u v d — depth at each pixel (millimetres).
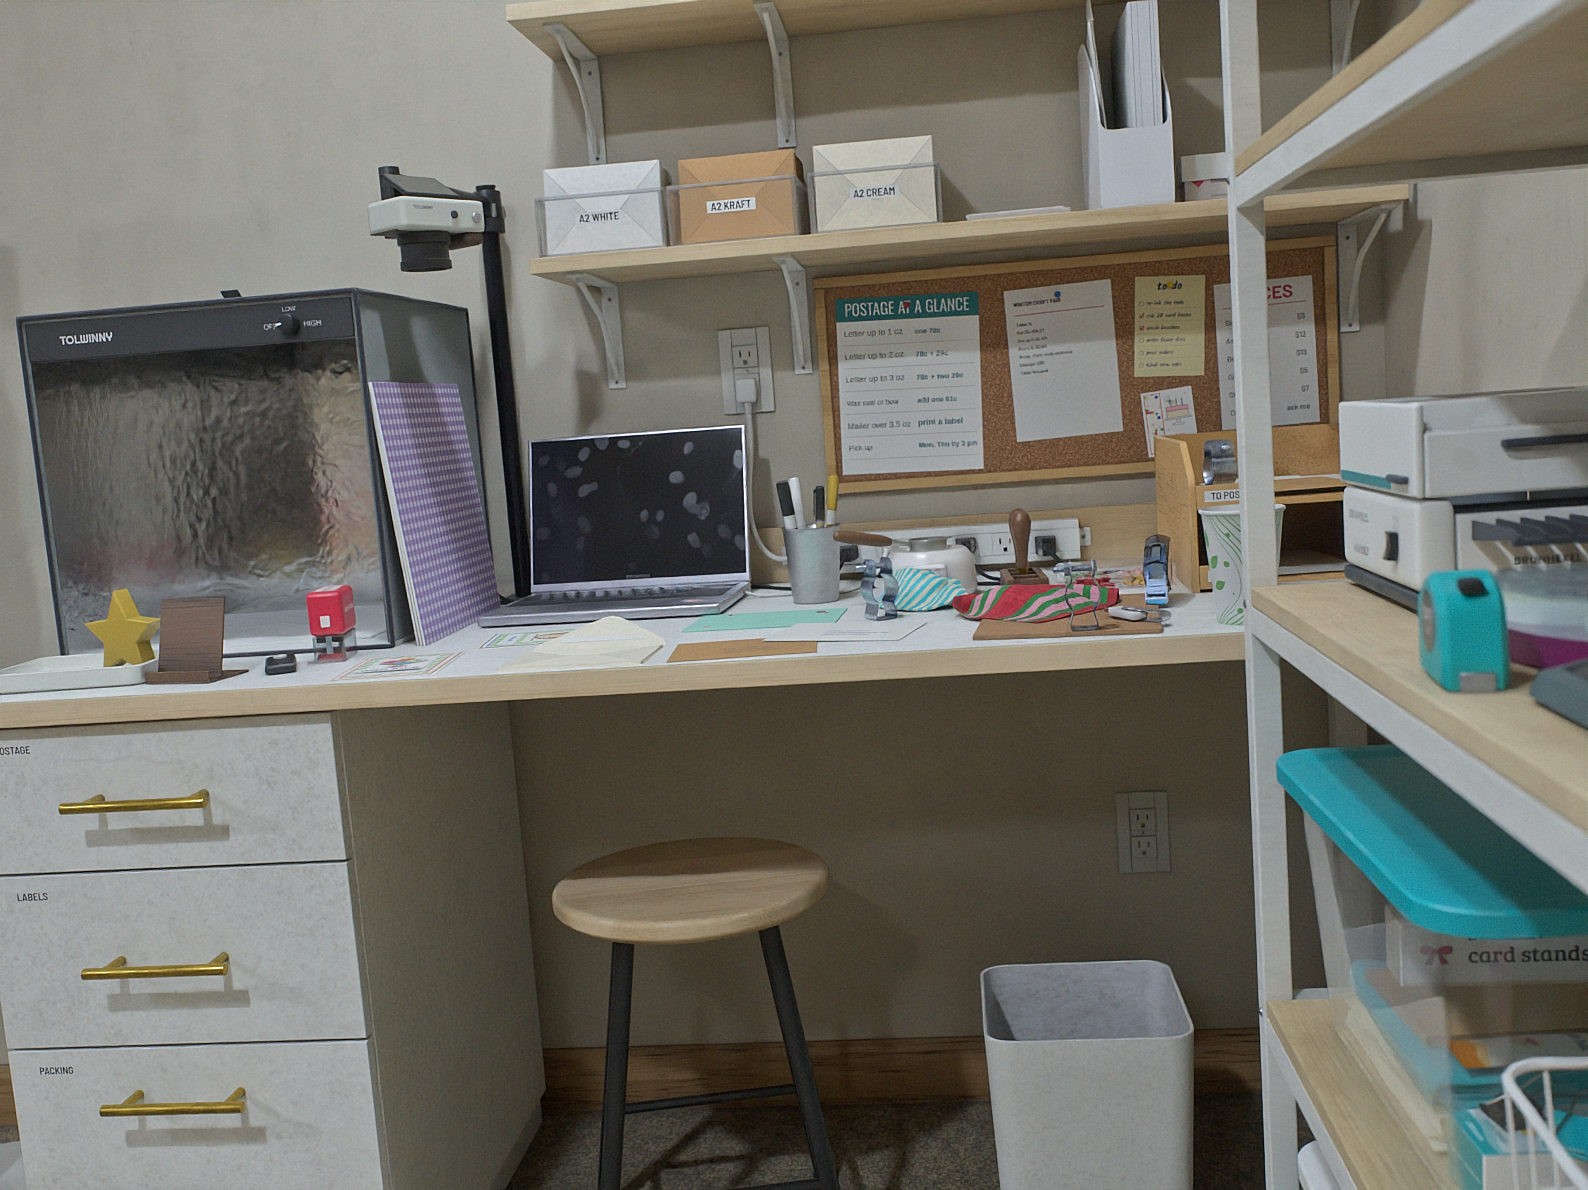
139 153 2127
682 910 1638
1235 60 1222
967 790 2124
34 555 2218
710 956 2192
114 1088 1608
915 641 1497
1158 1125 1670
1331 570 1699
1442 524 1045
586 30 1903
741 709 2141
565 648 1612
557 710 2169
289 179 2110
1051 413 2036
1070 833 2117
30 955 1598
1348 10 1940
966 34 1996
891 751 2127
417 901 1734
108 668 1583
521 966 2114
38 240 2157
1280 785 1291
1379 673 897
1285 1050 1245
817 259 1950
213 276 2139
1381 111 825
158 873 1571
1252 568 1271
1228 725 2076
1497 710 767
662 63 2040
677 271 1970
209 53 2099
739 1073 2198
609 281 2031
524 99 2064
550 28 1865
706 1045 2205
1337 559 1791
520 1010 2097
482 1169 1899
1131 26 1777
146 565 1951
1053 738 2102
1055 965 1887
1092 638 1436
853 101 2021
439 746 1839
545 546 2037
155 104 2116
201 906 1571
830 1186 1683
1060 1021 1892
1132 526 2023
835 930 2169
